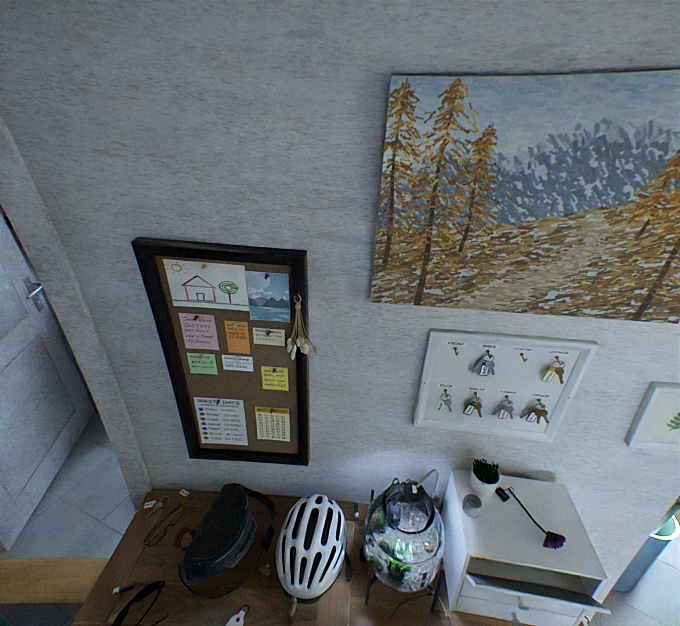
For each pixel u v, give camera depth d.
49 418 2.453
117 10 0.763
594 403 1.175
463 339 1.072
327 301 1.057
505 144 0.789
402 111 0.769
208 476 1.518
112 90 0.830
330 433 1.346
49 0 0.769
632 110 0.752
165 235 0.989
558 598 1.089
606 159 0.795
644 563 2.012
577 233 0.874
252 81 0.796
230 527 1.313
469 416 1.236
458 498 1.237
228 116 0.832
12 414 2.181
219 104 0.823
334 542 1.301
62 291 1.079
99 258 1.039
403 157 0.812
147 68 0.804
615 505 1.403
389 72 0.770
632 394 1.146
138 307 1.115
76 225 0.995
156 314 1.080
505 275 0.939
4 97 0.859
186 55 0.786
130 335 1.172
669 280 0.920
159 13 0.758
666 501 1.365
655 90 0.736
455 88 0.745
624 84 0.733
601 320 1.026
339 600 1.290
